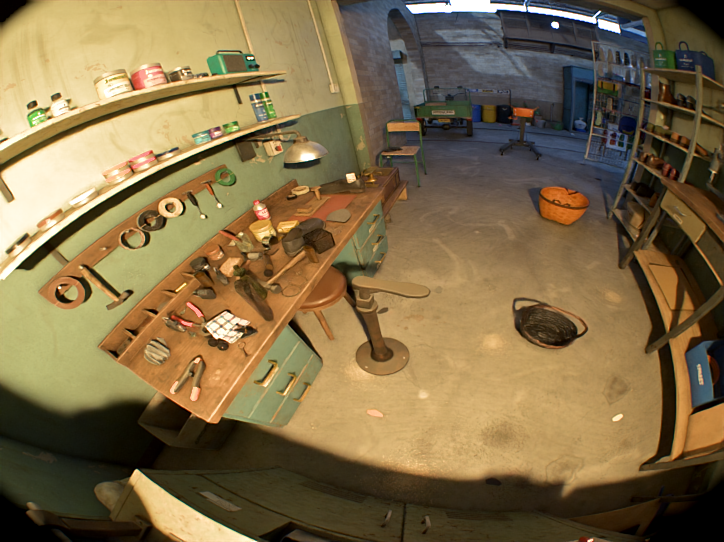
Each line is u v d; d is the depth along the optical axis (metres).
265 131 1.280
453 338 1.251
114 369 0.716
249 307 0.843
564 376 0.930
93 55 0.340
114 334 0.725
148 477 0.243
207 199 1.077
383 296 1.562
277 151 1.347
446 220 2.132
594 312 1.166
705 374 0.391
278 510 0.314
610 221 1.802
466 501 0.544
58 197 0.501
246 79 0.898
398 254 1.860
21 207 0.390
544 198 1.804
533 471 0.587
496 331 1.232
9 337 0.352
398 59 5.456
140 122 0.670
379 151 3.271
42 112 0.279
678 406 0.416
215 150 1.036
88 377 0.604
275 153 1.337
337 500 0.485
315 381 1.161
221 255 1.097
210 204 1.099
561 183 2.495
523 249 1.703
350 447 0.858
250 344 0.716
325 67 1.561
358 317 1.460
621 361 0.877
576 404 0.792
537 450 0.670
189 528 0.148
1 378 0.272
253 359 0.676
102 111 0.464
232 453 0.842
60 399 0.463
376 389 1.088
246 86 1.038
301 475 0.748
